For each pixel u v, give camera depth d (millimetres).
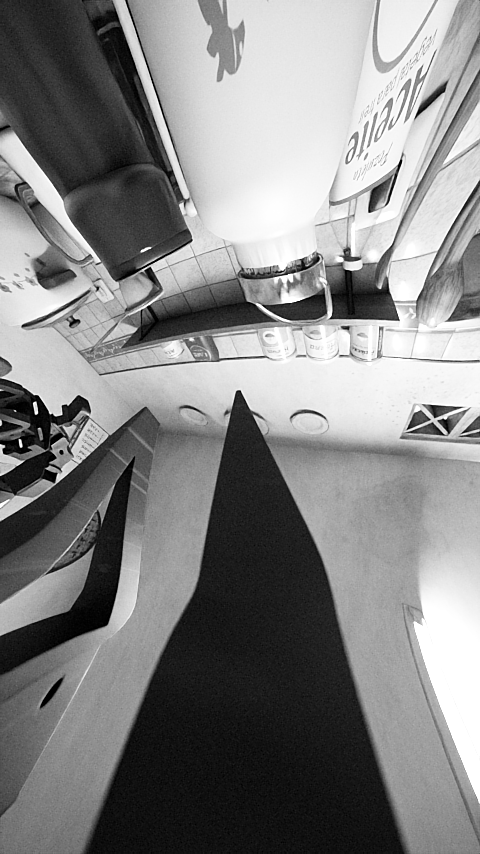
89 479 56
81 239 348
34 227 431
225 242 520
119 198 127
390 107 220
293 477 1332
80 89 117
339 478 1246
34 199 552
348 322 498
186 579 1131
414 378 739
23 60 113
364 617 818
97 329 939
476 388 674
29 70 113
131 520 71
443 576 821
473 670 713
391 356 691
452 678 712
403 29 206
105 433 1403
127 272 157
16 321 452
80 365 1176
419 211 386
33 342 945
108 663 991
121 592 61
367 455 1268
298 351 805
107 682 958
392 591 841
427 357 638
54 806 872
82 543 1195
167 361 1041
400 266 456
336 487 1222
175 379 1168
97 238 140
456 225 281
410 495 1057
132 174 127
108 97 122
